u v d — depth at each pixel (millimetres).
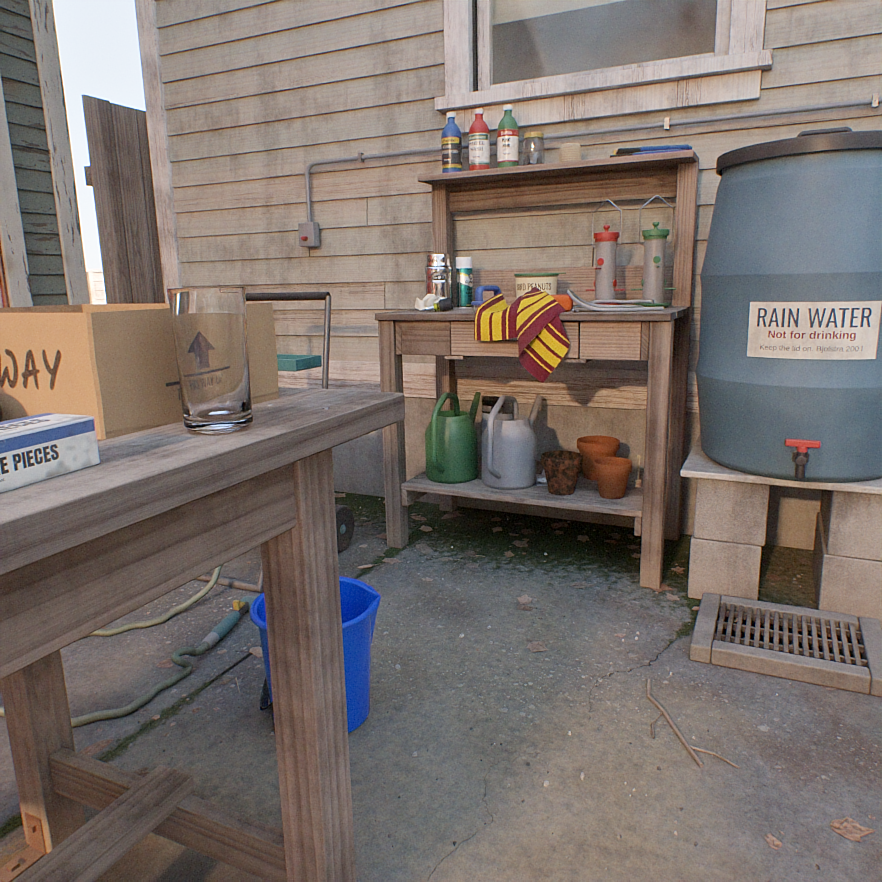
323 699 883
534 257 2687
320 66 2906
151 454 612
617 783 1344
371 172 2907
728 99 2286
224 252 3302
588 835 1220
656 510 2124
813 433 1804
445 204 2683
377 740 1486
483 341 2260
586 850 1188
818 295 1727
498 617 2015
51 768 1183
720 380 1937
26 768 1179
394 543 2555
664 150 2264
